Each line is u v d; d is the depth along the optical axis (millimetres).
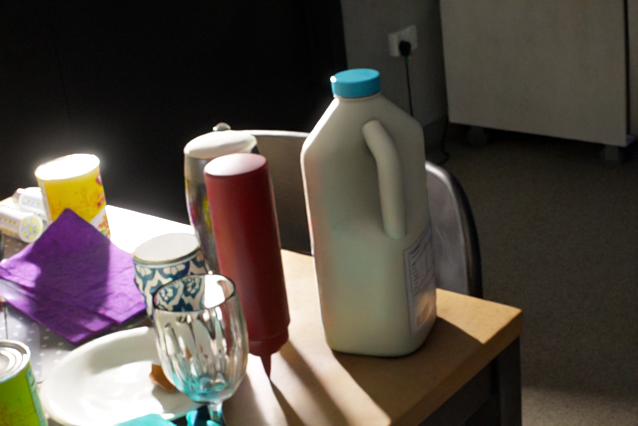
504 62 3330
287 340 948
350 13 3141
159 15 2658
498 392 1036
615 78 3104
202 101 2830
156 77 2688
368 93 917
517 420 1078
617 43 3056
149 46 2651
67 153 2508
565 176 3273
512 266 2752
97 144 2576
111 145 2611
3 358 855
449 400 973
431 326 1014
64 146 2498
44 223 1390
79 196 1254
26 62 2371
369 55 3247
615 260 2713
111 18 2540
